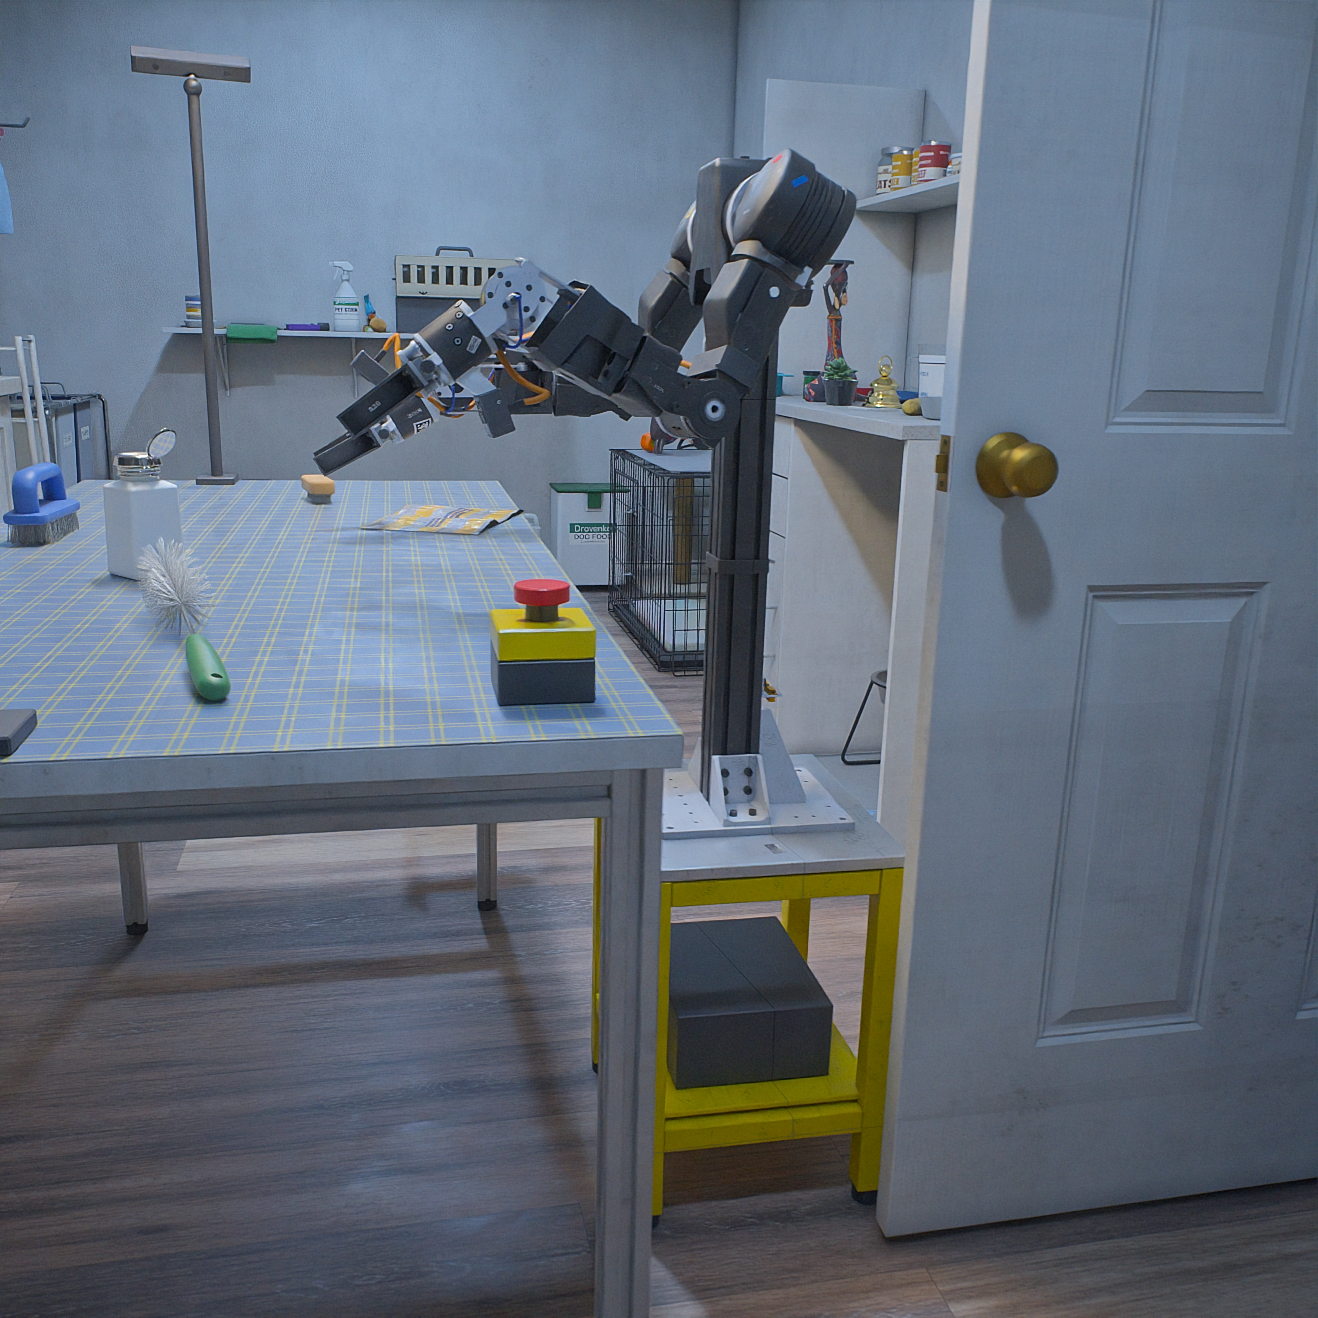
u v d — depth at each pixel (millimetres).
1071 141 1193
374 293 5006
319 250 4922
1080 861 1408
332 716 822
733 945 1681
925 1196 1475
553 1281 1414
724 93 5105
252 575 1284
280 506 1787
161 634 1029
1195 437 1301
